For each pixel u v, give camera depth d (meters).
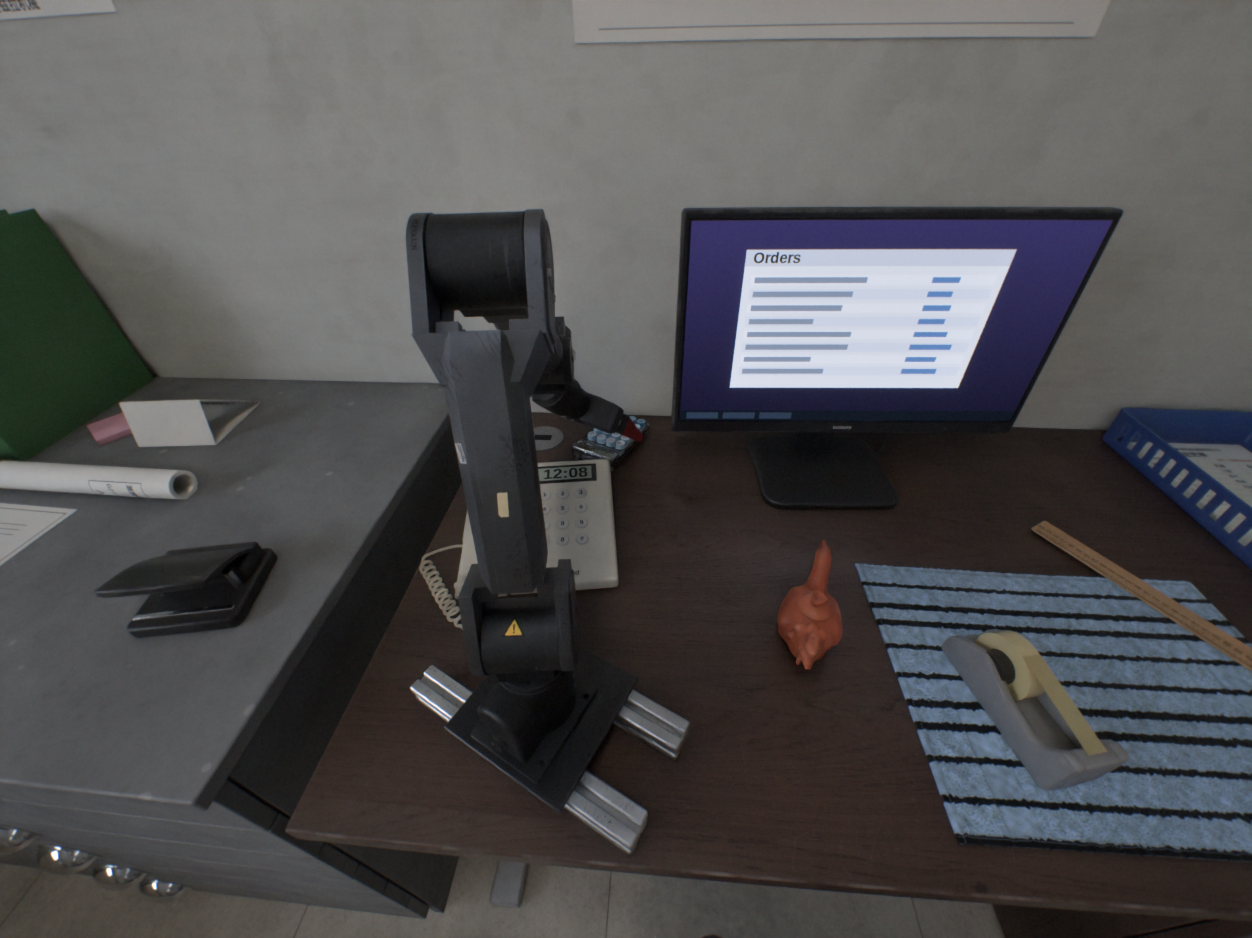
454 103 0.642
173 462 0.744
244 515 0.650
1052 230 0.538
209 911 0.927
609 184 0.690
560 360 0.553
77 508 0.666
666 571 0.641
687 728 0.459
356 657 0.623
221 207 0.750
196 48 0.622
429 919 0.918
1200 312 0.735
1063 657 0.533
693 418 0.695
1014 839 0.406
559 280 0.784
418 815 0.431
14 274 0.734
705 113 0.628
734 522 0.709
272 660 0.486
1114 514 0.709
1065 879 0.388
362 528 0.628
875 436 0.870
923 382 0.652
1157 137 0.603
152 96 0.660
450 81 0.627
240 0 0.588
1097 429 0.881
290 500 0.672
